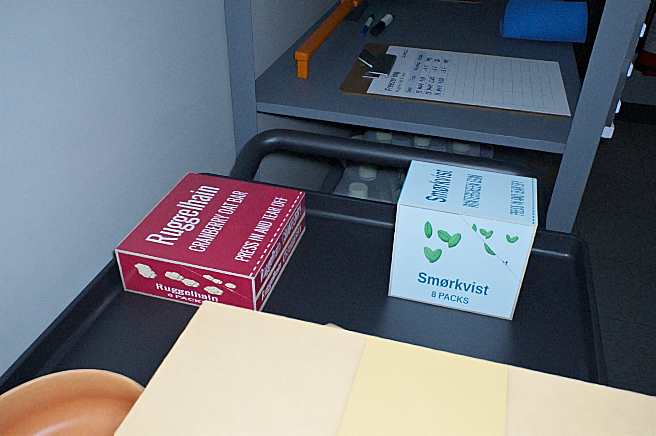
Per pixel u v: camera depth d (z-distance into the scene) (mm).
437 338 491
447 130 758
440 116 784
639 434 178
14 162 450
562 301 532
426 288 517
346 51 992
